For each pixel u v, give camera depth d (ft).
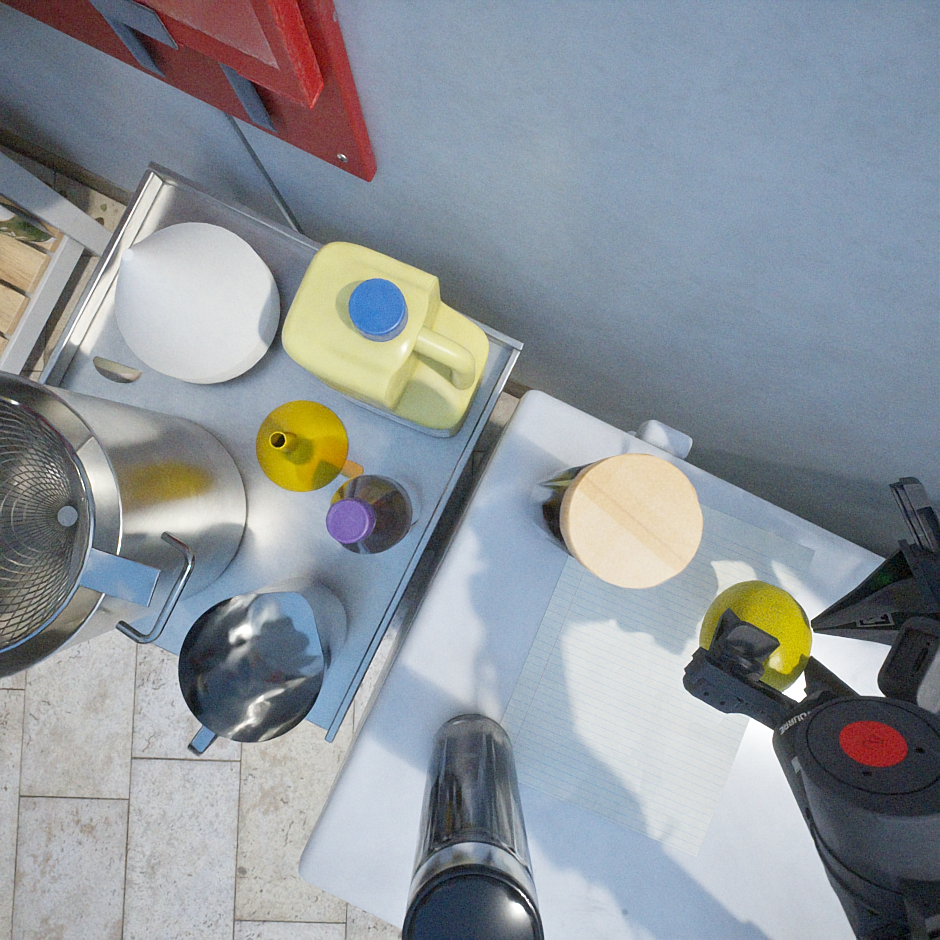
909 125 0.897
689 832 1.677
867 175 1.020
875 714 0.813
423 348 1.638
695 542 0.978
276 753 4.375
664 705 1.691
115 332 2.449
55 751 4.361
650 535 0.980
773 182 1.139
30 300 3.896
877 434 2.035
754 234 1.315
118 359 2.444
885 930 0.756
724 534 1.713
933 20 0.747
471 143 1.498
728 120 1.048
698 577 1.707
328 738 2.308
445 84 1.322
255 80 1.426
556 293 2.175
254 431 2.437
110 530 2.402
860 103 0.900
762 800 1.685
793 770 1.029
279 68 1.319
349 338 1.613
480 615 1.699
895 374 1.603
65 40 2.085
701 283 1.623
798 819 1.684
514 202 1.680
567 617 1.699
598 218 1.553
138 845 4.339
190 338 2.158
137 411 1.965
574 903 1.669
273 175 2.390
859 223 1.136
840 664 1.703
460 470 2.356
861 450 2.245
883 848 0.710
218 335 2.200
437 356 1.651
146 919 4.318
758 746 1.691
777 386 2.043
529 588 1.704
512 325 2.805
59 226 3.737
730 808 1.683
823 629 1.348
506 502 1.713
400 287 1.621
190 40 1.387
